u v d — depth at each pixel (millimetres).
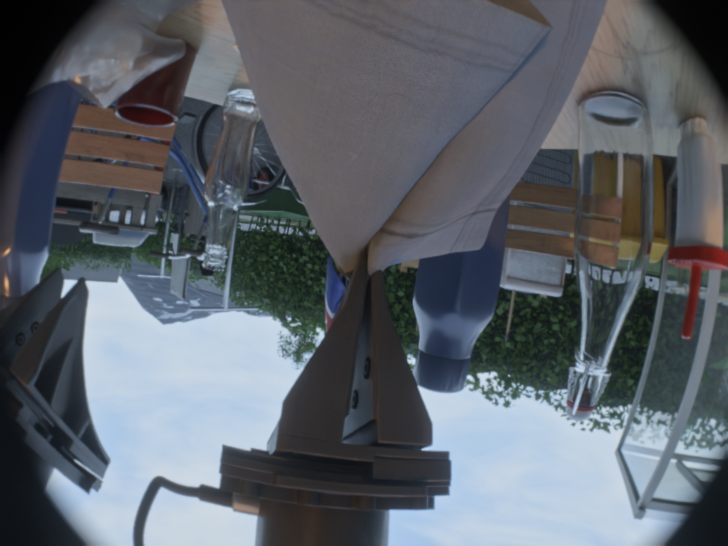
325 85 96
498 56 79
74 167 548
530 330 2910
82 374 148
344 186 120
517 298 2823
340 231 136
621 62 159
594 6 88
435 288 263
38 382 111
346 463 126
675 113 182
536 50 98
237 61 261
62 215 1726
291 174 131
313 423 103
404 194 124
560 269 1555
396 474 102
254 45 98
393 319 3778
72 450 120
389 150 106
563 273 1547
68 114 175
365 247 153
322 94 99
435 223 136
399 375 122
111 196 1321
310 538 98
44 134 156
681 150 193
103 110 549
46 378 117
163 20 176
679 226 203
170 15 172
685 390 875
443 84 86
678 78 140
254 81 112
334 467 103
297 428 100
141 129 631
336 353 119
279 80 103
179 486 109
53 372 122
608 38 142
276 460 98
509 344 2836
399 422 112
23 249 160
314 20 82
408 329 3470
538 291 1537
